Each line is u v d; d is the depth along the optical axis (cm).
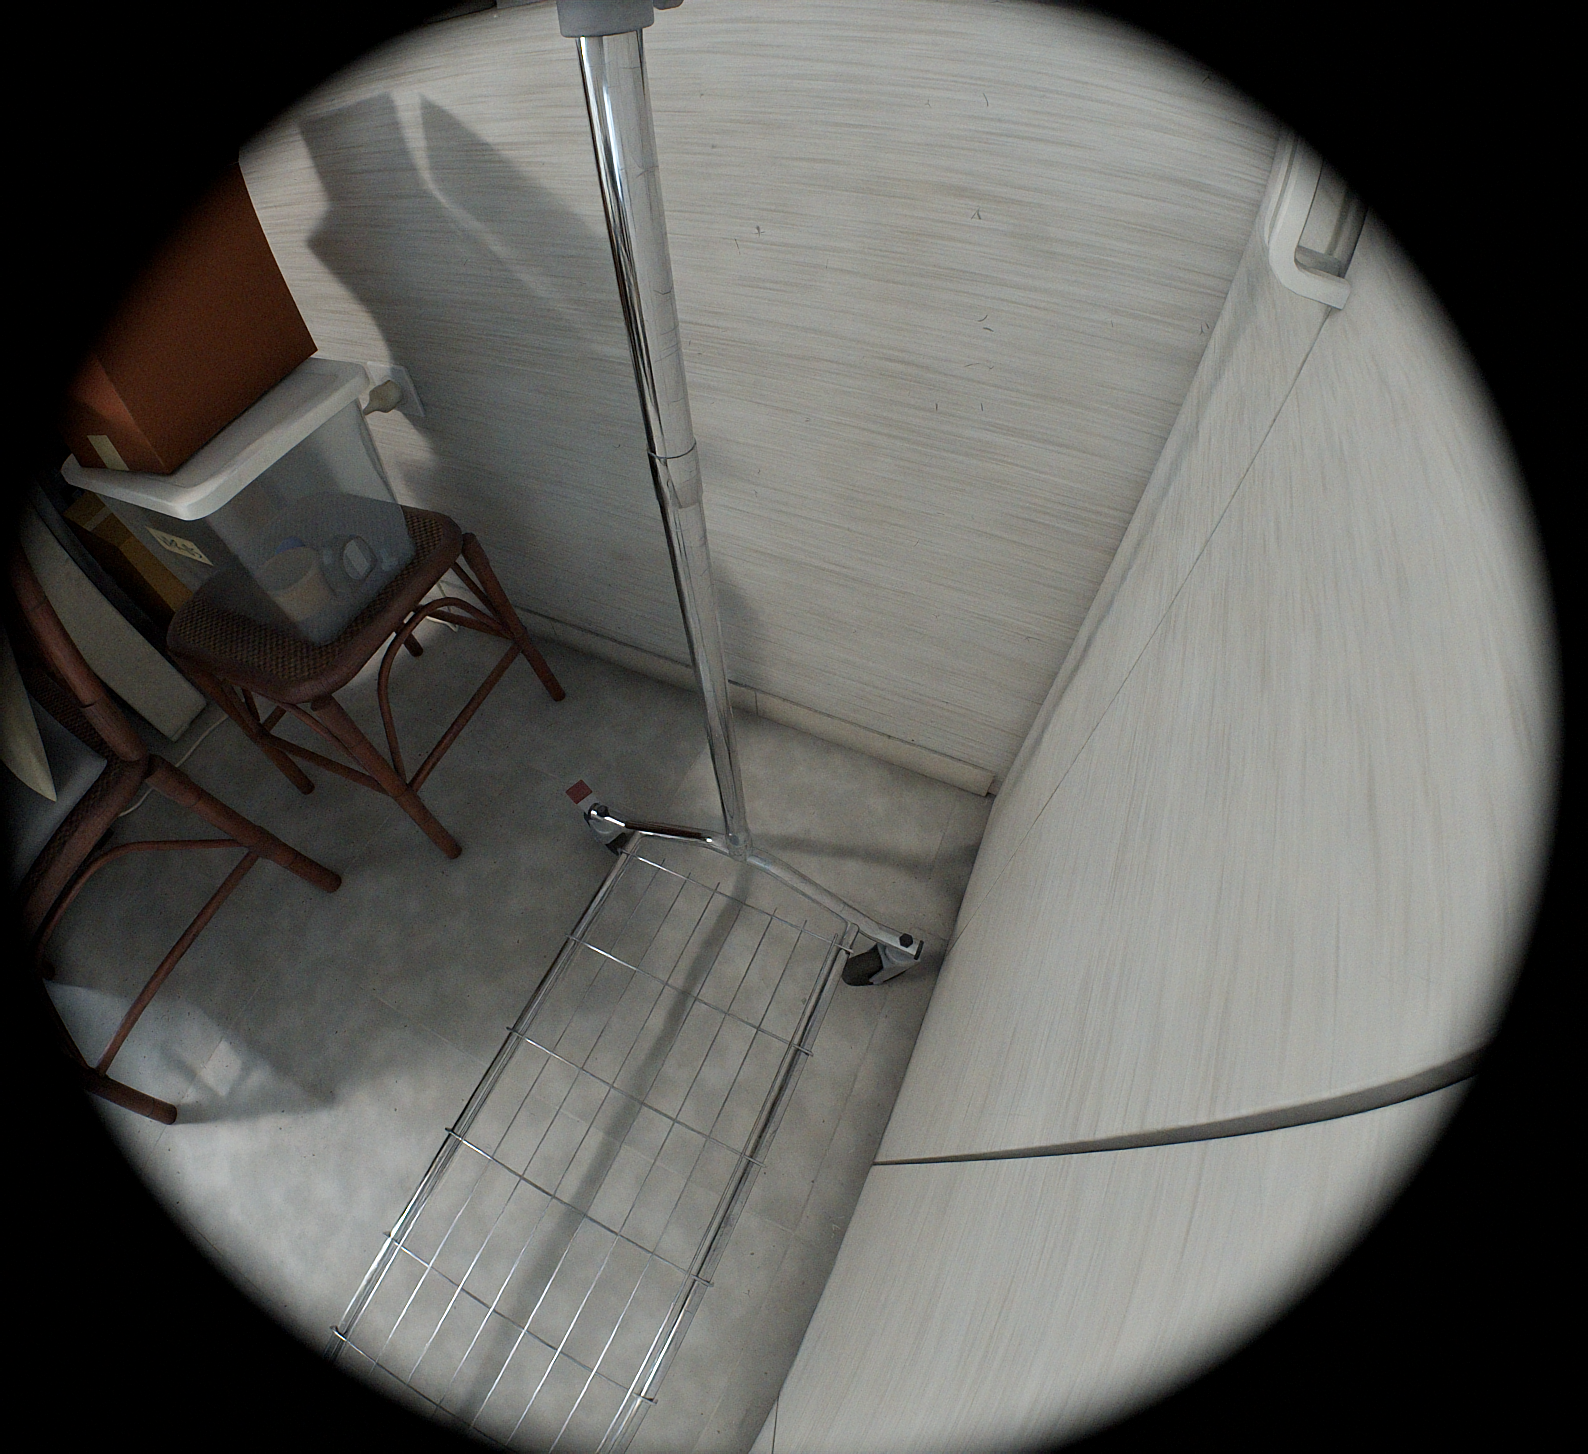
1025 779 81.6
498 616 113.9
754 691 123.3
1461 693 11.2
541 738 127.7
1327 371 22.9
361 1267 79.0
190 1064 93.6
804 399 73.8
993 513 75.0
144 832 117.5
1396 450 16.2
